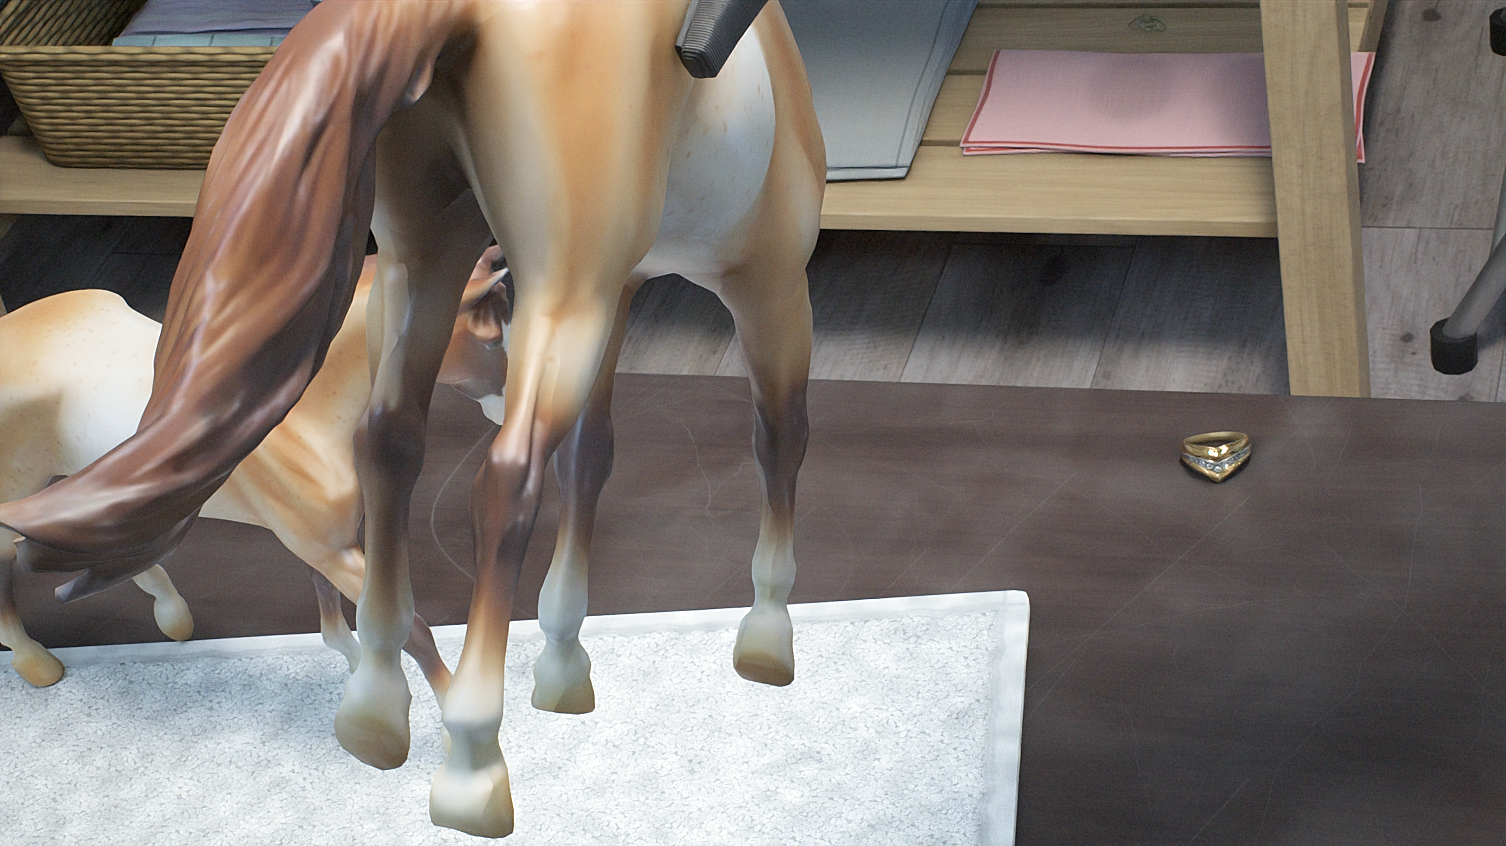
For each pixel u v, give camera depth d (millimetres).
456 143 427
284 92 392
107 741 939
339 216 393
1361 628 900
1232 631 907
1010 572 944
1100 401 1004
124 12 2757
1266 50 2146
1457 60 2745
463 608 970
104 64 2527
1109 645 911
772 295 524
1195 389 2430
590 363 423
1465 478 946
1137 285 2551
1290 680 887
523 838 878
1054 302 2551
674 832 871
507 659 941
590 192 417
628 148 421
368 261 838
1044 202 2355
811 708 903
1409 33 2793
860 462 998
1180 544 942
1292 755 864
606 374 516
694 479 1004
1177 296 2531
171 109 2543
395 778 907
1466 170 2609
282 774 916
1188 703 886
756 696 911
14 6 2604
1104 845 847
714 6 433
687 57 432
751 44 472
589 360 423
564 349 420
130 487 382
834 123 2460
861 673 912
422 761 911
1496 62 2733
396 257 441
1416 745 859
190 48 2496
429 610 972
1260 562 930
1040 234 2631
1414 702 873
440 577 984
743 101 466
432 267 443
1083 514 960
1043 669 907
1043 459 984
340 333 841
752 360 535
